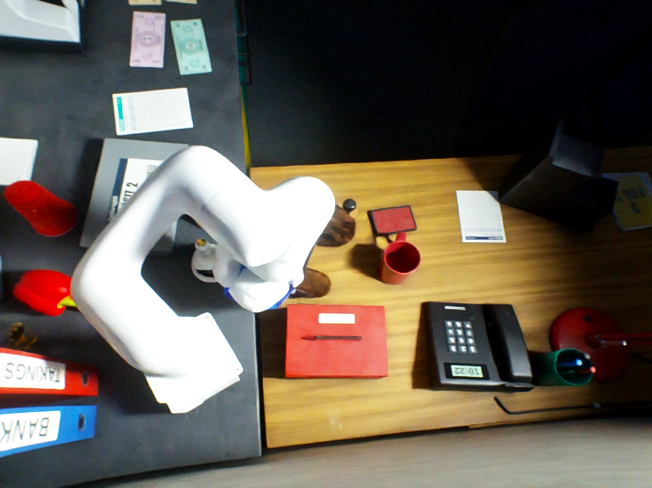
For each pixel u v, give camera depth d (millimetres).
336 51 2226
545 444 647
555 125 981
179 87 1005
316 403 958
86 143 938
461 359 956
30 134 934
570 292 1094
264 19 2257
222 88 1013
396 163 1181
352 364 907
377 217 1109
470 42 2314
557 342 1030
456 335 988
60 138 937
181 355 574
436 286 1071
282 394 958
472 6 2399
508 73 1330
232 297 753
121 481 760
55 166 914
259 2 2291
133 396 777
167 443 757
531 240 1134
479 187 1176
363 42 2259
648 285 1117
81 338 804
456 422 968
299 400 957
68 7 957
